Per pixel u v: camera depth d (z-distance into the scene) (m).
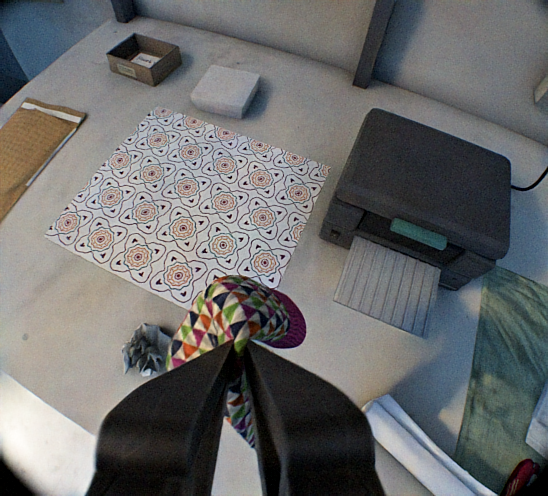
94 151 0.498
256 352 0.114
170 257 0.416
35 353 0.346
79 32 0.839
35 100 0.543
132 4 0.698
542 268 0.438
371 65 0.560
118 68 0.581
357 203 0.336
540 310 0.405
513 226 0.472
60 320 0.367
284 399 0.075
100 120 0.532
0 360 0.337
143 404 0.068
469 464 0.312
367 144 0.360
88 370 0.343
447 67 0.550
